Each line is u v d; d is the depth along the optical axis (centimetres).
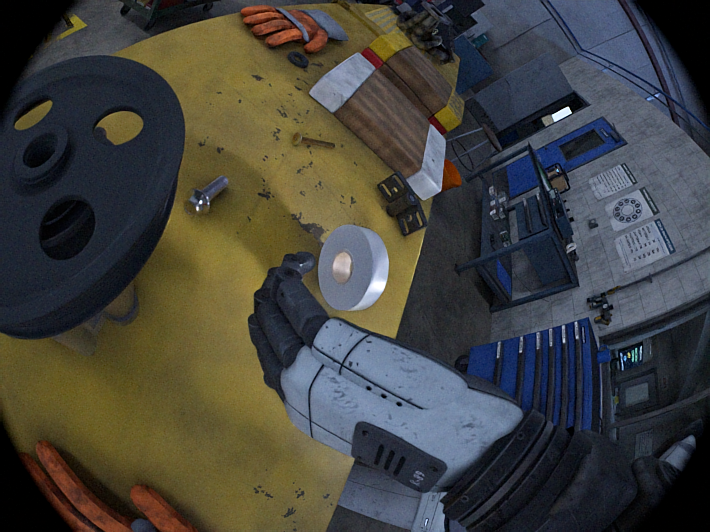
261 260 26.3
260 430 20.9
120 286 8.3
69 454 9.9
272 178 29.8
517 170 376.5
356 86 40.0
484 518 7.2
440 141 53.3
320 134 37.1
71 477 8.1
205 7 143.3
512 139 519.1
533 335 157.0
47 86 6.2
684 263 118.8
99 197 7.5
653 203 166.3
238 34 33.1
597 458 6.4
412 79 52.3
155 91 9.6
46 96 6.3
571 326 138.6
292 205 30.5
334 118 40.3
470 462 8.8
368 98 40.9
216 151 26.2
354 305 25.4
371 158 42.8
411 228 40.1
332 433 12.1
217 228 24.3
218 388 20.1
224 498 16.5
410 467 9.9
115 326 16.2
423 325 191.0
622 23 285.8
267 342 15.8
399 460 10.2
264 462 20.0
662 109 375.7
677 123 355.5
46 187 6.1
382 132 40.5
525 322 228.9
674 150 153.9
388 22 83.9
